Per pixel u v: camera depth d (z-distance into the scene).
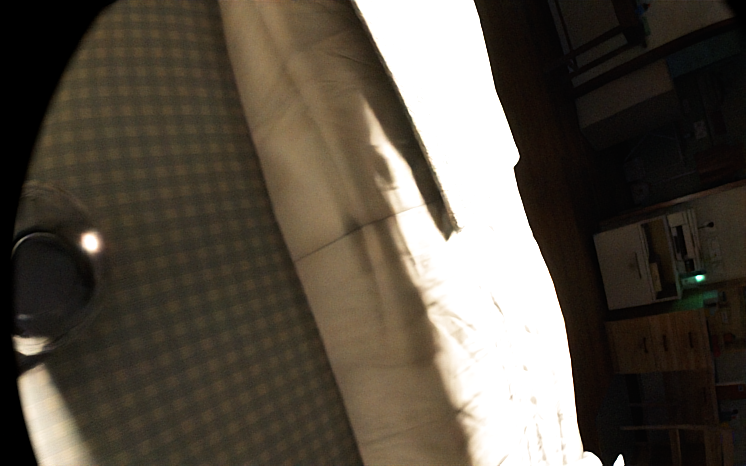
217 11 0.308
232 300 0.294
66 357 0.203
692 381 2.978
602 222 3.235
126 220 0.241
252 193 0.319
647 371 2.718
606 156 4.067
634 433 3.223
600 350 2.727
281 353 0.318
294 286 0.337
